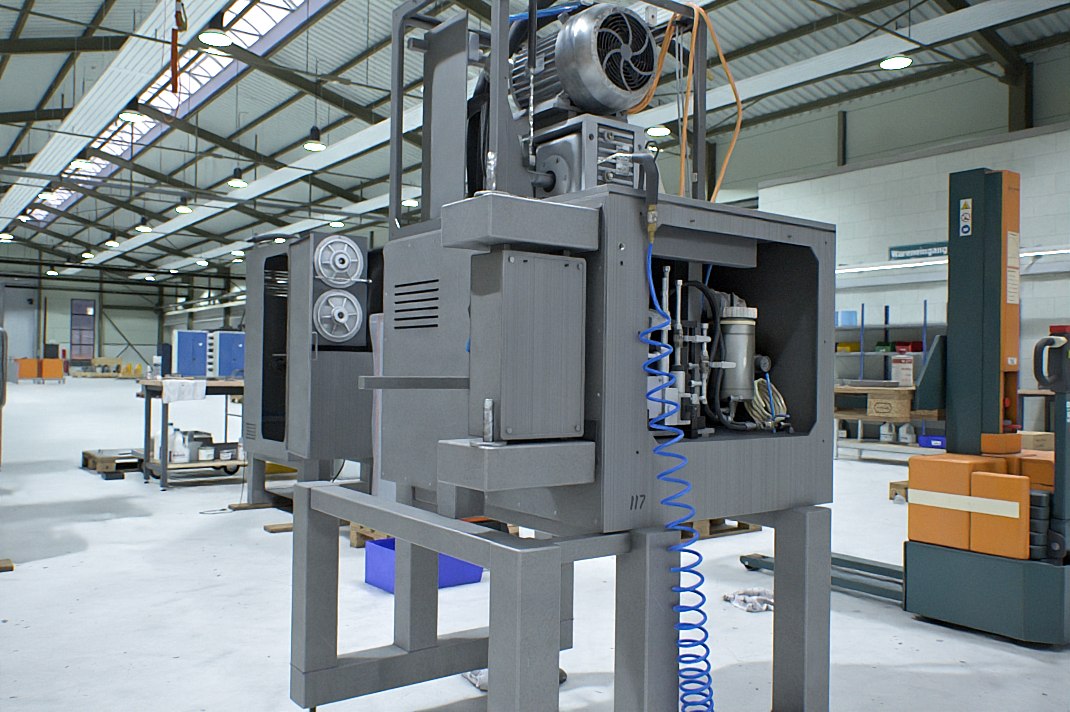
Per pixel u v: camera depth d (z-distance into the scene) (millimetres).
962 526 3616
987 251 3858
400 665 2602
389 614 3760
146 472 7704
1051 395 10661
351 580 4342
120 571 4457
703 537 5516
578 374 1830
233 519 5985
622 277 1843
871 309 12694
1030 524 3487
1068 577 3380
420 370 2436
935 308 11926
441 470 1794
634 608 1847
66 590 4073
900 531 5909
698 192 2599
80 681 2920
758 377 2471
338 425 5803
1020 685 3015
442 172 2552
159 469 7326
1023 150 11044
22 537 5273
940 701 2857
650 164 1841
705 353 2120
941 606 3671
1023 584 3410
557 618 1679
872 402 3953
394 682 2590
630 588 1857
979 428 3867
